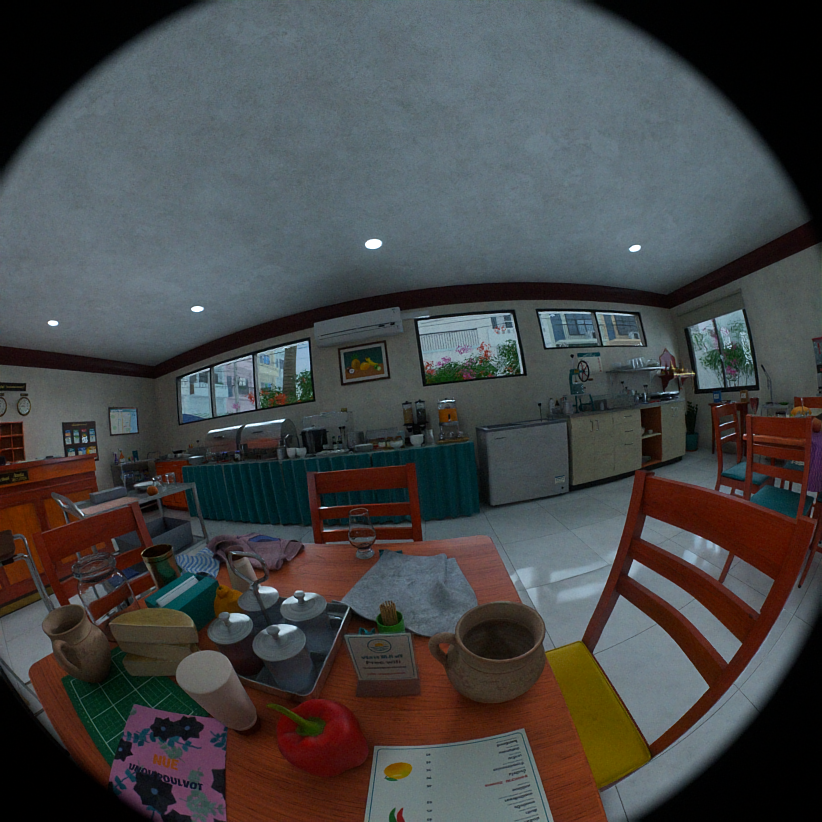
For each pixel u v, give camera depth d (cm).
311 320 333.7
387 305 321.2
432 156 106.6
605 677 26.2
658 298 263.0
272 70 31.7
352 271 248.0
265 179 105.1
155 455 371.0
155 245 118.5
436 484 245.6
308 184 119.9
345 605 36.0
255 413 350.6
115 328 196.8
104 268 104.8
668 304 261.0
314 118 69.1
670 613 20.4
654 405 225.5
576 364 295.2
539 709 13.4
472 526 223.1
